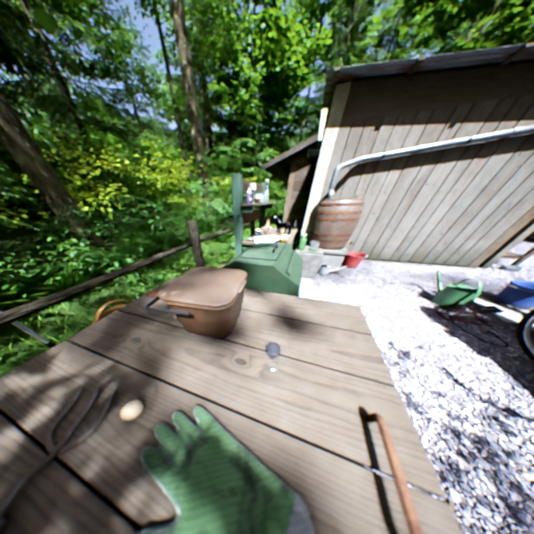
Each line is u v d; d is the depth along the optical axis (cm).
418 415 79.5
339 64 916.1
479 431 74.1
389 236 249.2
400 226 236.9
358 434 26.8
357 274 227.3
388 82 165.6
